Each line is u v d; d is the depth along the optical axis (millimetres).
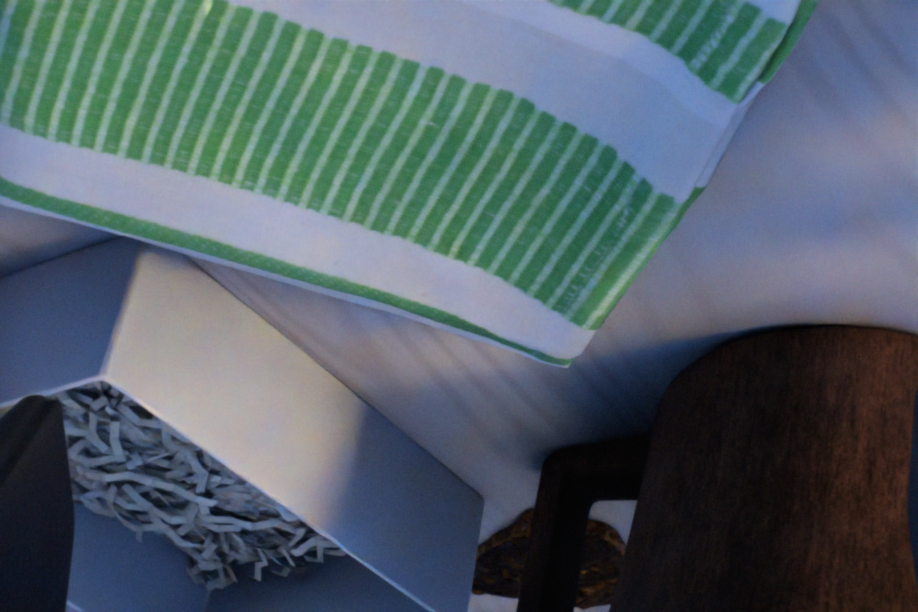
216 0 380
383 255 435
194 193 425
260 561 628
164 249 476
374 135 408
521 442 545
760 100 396
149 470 565
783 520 429
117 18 386
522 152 405
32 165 420
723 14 353
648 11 362
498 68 387
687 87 371
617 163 396
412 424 545
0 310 495
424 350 507
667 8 360
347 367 522
